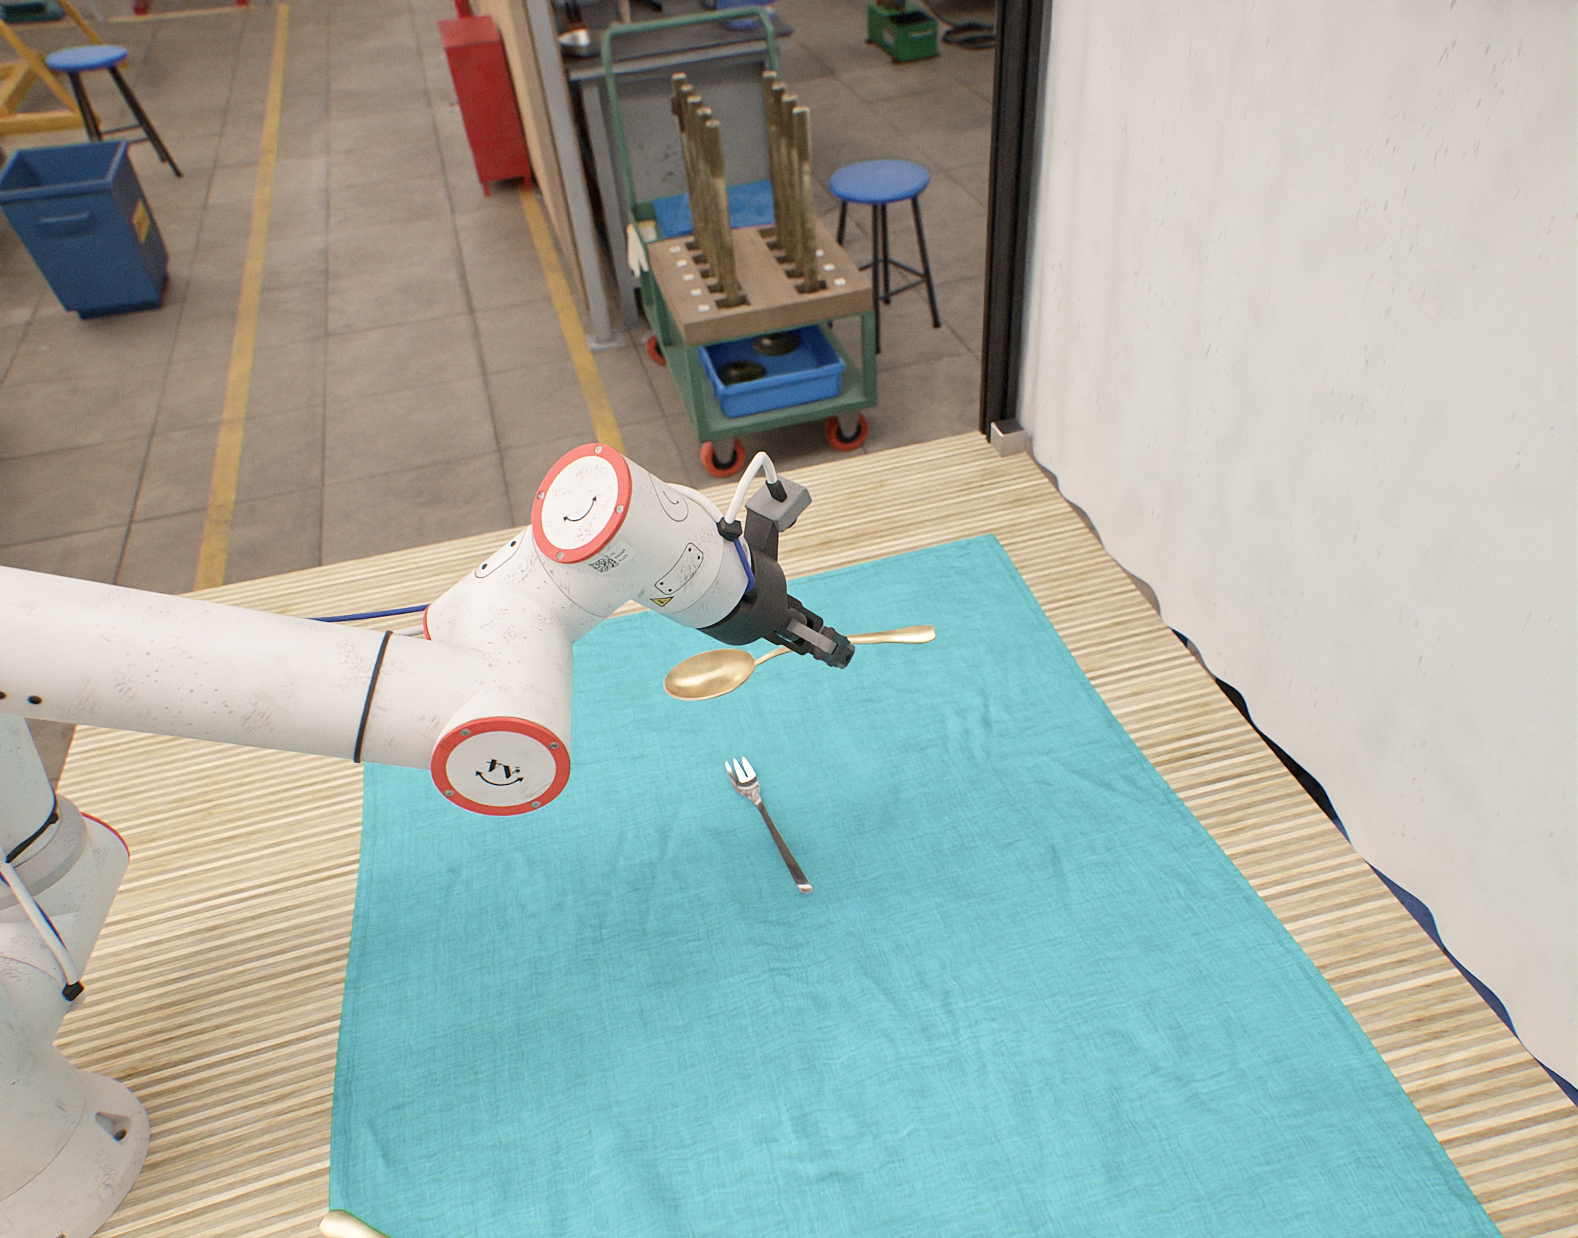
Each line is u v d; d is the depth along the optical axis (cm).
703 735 127.0
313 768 127.8
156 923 113.7
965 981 101.8
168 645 62.9
